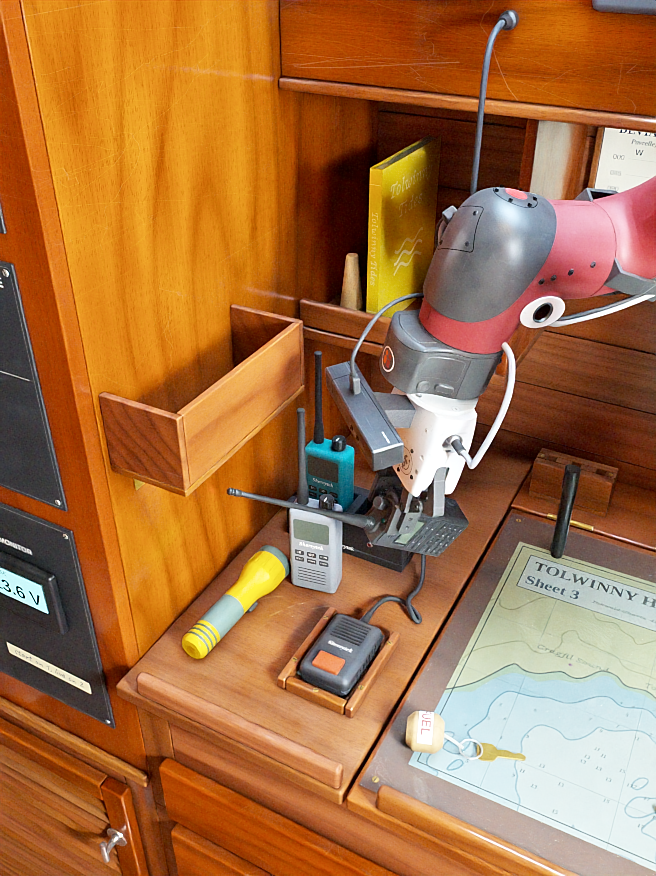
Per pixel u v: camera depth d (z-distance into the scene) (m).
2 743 1.186
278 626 1.003
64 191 0.676
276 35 0.879
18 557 0.938
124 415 0.773
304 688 0.907
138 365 0.820
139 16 0.698
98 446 0.799
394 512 0.861
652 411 1.164
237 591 1.000
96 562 0.872
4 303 0.731
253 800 0.963
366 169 1.149
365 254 1.219
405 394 0.810
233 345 0.961
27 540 0.911
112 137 0.708
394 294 1.084
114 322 0.772
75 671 1.009
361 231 1.187
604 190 0.751
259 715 0.898
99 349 0.764
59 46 0.634
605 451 1.229
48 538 0.888
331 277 1.142
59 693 1.059
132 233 0.762
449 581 1.066
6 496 0.893
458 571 1.081
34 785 1.216
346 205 1.124
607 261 0.717
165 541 0.948
